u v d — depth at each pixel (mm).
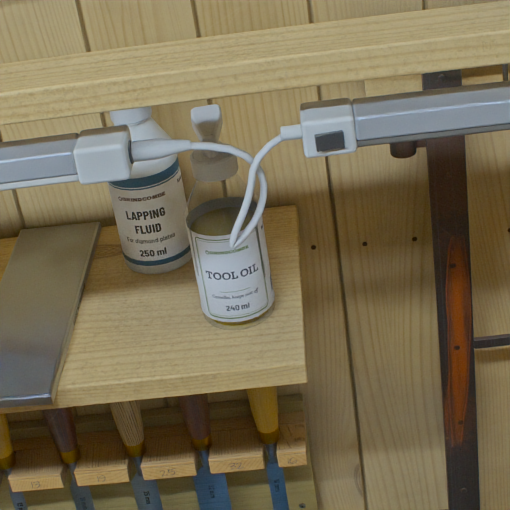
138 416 1133
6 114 648
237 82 637
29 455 1180
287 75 635
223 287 894
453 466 1166
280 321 918
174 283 985
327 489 1258
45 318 951
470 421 1136
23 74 660
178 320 939
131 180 952
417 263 1105
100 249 1048
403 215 1077
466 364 1099
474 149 1041
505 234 1087
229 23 980
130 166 682
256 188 1063
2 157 678
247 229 711
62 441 1143
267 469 1173
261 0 969
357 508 1273
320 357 1164
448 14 649
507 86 668
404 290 1121
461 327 1077
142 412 1195
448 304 1064
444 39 624
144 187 955
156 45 669
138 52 663
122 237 996
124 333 934
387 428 1212
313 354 1162
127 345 919
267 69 633
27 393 870
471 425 1138
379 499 1265
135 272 1008
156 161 949
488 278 1113
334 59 630
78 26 982
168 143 680
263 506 1253
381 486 1255
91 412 1203
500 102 652
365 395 1189
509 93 659
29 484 1154
